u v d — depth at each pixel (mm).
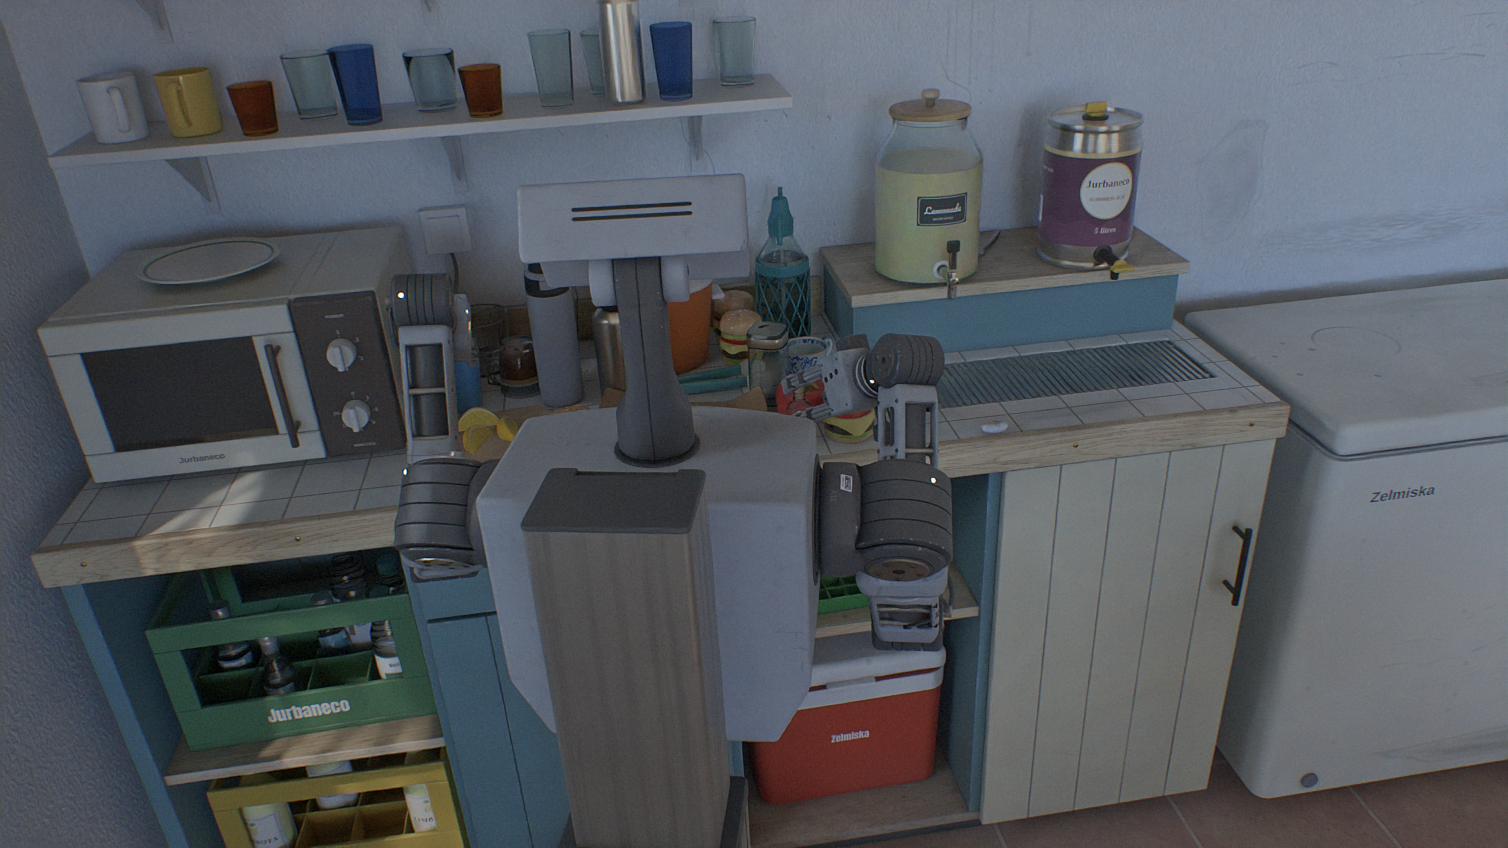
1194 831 2133
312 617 1751
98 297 1643
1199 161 2151
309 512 1591
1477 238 2328
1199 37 2038
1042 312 1964
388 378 1658
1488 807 2149
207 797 1940
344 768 2066
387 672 1855
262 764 1798
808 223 2087
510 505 963
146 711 1746
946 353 1973
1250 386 1802
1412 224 2288
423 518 1069
